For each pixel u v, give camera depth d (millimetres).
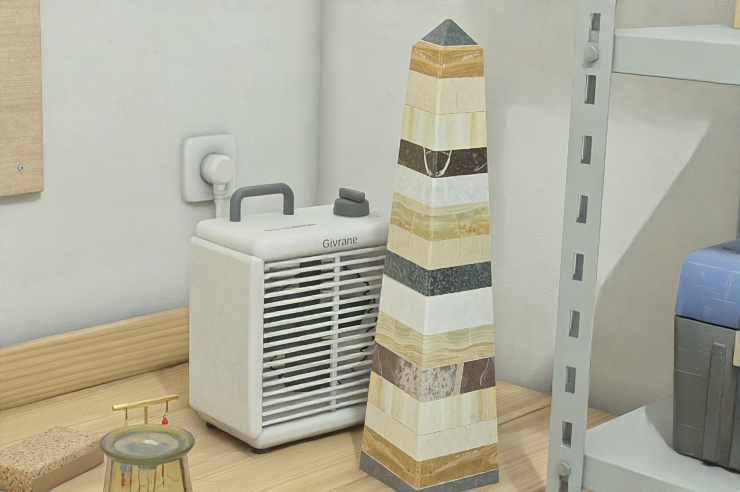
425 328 1263
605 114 1089
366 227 1421
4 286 1506
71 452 1311
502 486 1333
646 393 1530
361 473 1354
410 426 1287
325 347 1465
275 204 1796
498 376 1676
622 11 1481
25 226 1512
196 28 1644
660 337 1507
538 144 1584
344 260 1546
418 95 1258
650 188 1488
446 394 1287
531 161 1594
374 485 1325
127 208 1614
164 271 1674
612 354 1554
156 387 1591
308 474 1347
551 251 1593
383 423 1325
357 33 1757
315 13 1789
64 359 1547
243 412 1375
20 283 1520
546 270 1602
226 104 1701
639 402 1538
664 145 1469
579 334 1137
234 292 1362
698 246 1457
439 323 1270
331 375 1430
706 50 1023
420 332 1269
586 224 1116
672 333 1495
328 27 1791
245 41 1706
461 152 1257
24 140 1474
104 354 1589
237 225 1397
